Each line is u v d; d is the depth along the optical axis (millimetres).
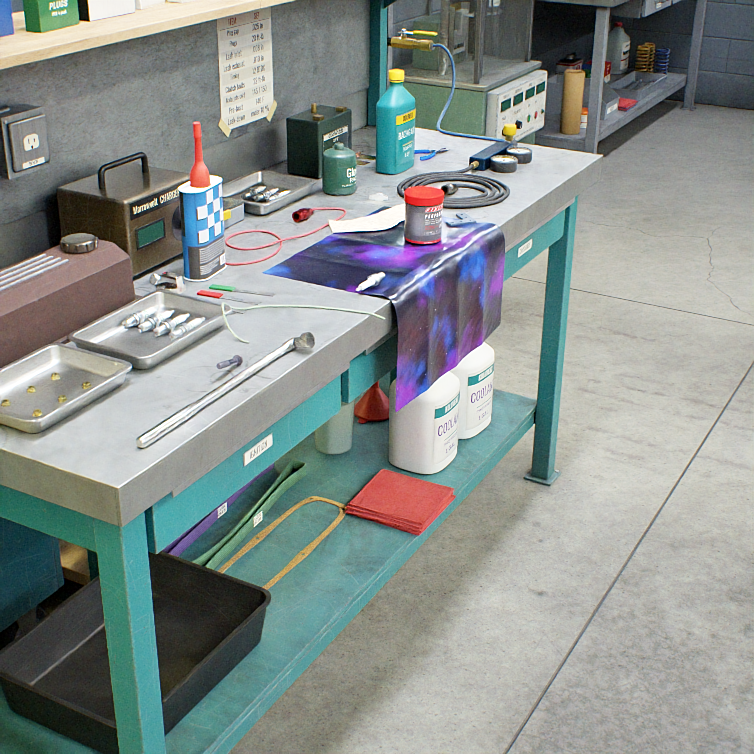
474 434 3001
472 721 2391
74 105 2147
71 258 1897
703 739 2352
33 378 1739
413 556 2911
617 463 3332
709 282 4602
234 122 2589
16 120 1959
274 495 2702
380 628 2656
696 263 4791
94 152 2221
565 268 2962
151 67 2310
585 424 3539
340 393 2045
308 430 1973
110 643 1673
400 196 2572
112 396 1698
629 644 2615
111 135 2252
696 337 4125
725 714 2417
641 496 3174
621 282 4592
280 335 1898
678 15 7212
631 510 3111
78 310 1886
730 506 3134
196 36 2410
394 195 2578
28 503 1729
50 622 2171
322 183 2588
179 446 1572
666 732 2368
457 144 2968
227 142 2599
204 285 2090
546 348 3074
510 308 4344
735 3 7025
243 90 2592
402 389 2123
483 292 2342
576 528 3031
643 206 5462
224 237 2319
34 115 1992
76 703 2101
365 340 1986
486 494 3175
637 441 3448
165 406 1672
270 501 2685
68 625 2213
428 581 2818
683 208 5441
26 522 1749
